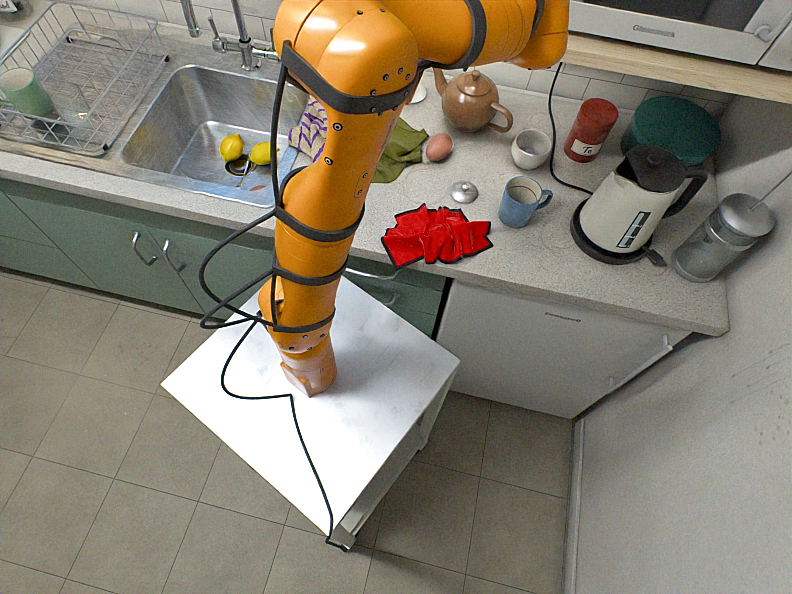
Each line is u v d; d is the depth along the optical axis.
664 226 1.174
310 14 0.381
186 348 1.943
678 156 1.162
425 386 1.000
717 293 1.092
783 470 0.821
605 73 1.279
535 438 1.822
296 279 0.597
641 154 0.977
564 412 1.763
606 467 1.514
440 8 0.474
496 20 0.501
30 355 1.909
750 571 0.843
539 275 1.099
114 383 1.868
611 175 1.015
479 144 1.279
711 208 1.204
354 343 1.039
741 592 0.853
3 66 1.359
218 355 1.017
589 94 1.341
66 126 1.145
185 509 1.674
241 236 1.279
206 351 1.020
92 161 1.208
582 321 1.192
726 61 0.827
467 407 1.868
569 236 1.151
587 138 1.191
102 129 1.263
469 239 1.104
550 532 1.676
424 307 1.379
